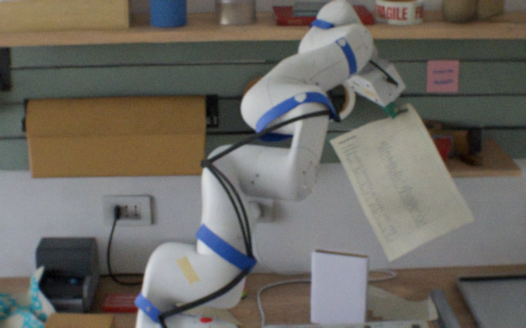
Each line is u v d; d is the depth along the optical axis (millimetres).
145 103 2174
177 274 1523
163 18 2065
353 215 2427
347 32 1766
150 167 2193
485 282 2316
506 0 2276
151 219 2405
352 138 2097
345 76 1744
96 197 2382
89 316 2091
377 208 2122
